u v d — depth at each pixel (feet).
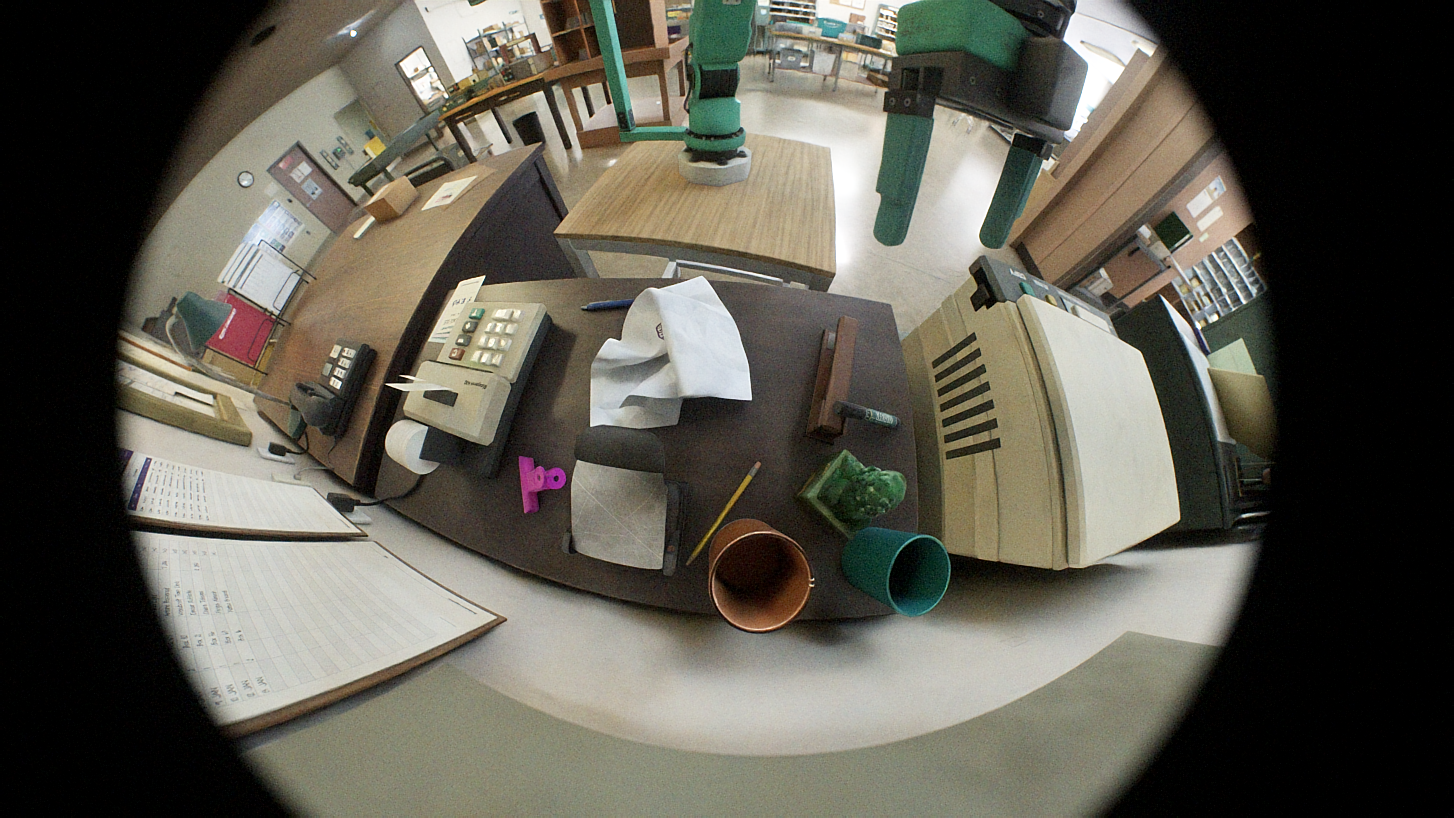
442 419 0.959
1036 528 0.623
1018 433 0.801
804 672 0.603
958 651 0.539
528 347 1.197
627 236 1.568
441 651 0.342
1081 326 0.692
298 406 0.816
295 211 6.309
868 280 4.363
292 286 1.741
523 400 1.235
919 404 1.576
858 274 4.415
